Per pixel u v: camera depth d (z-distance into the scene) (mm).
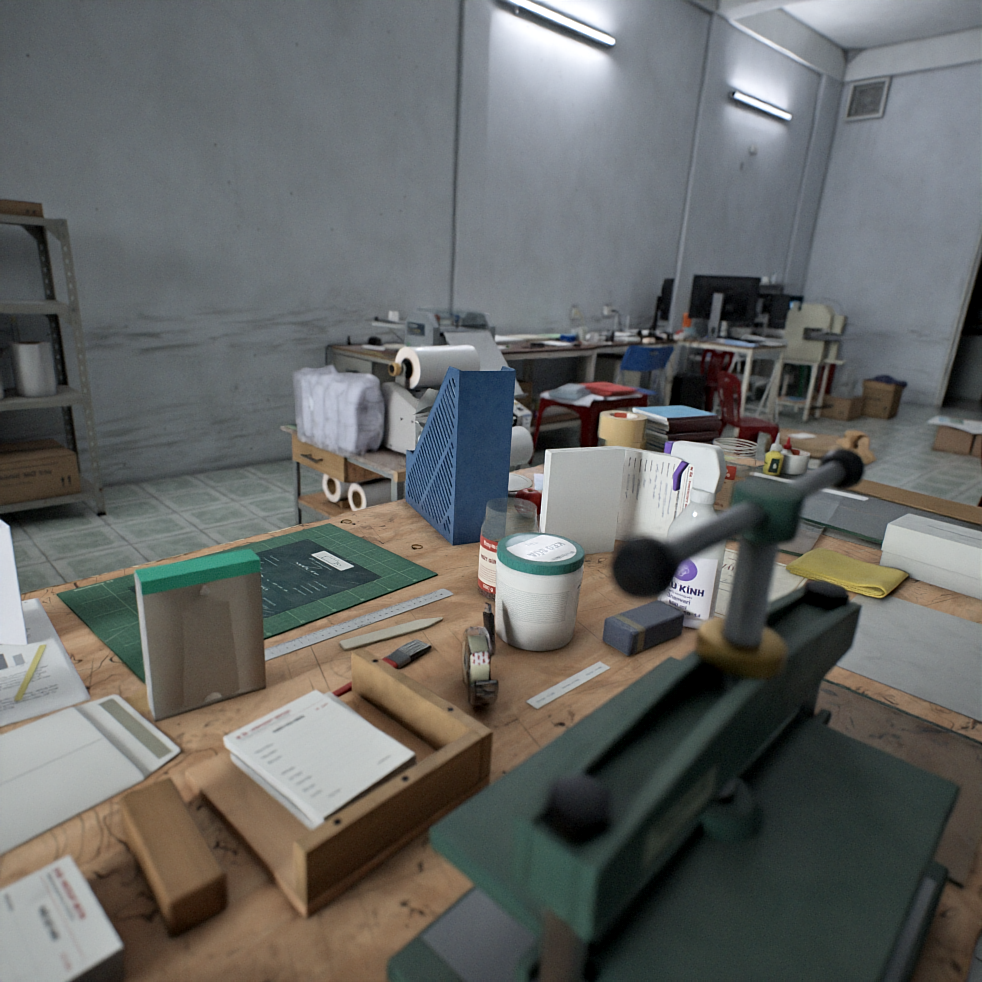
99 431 3633
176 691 725
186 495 3670
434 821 604
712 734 370
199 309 3818
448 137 4640
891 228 7993
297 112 3915
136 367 3675
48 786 623
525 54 4906
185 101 3522
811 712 589
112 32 3252
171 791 584
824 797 489
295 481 3238
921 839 458
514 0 4664
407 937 506
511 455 2735
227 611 733
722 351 6857
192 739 698
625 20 5495
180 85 3490
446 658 865
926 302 7868
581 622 975
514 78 4893
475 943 467
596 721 555
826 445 5153
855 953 377
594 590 1078
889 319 8158
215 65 3575
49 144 3194
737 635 428
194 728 714
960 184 7476
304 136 3976
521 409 2934
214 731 711
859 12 6868
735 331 7383
